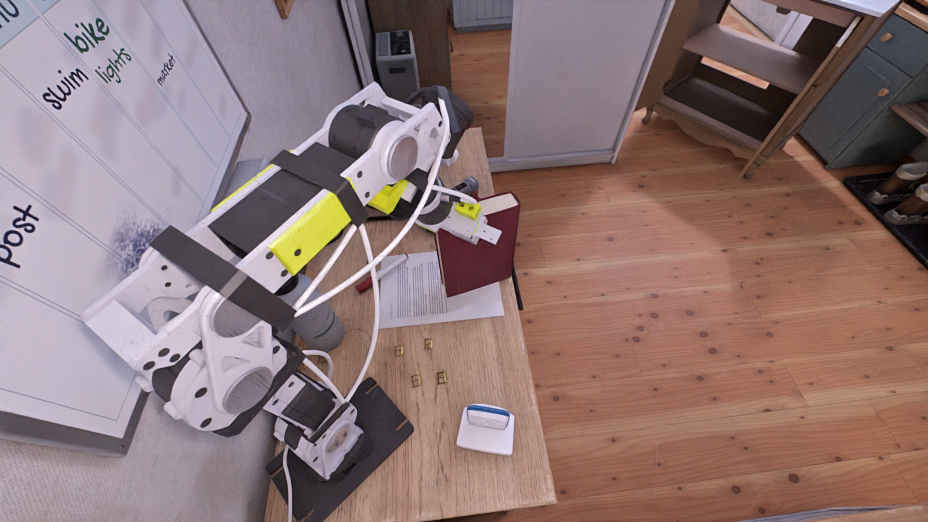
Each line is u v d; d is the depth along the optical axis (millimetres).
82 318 239
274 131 783
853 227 1943
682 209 2036
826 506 1262
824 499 1273
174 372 273
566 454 1369
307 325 618
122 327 235
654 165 2239
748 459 1347
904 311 1666
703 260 1843
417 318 749
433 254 838
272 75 800
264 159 595
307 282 591
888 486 1290
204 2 581
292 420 391
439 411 648
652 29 1665
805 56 1969
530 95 1866
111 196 372
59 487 309
